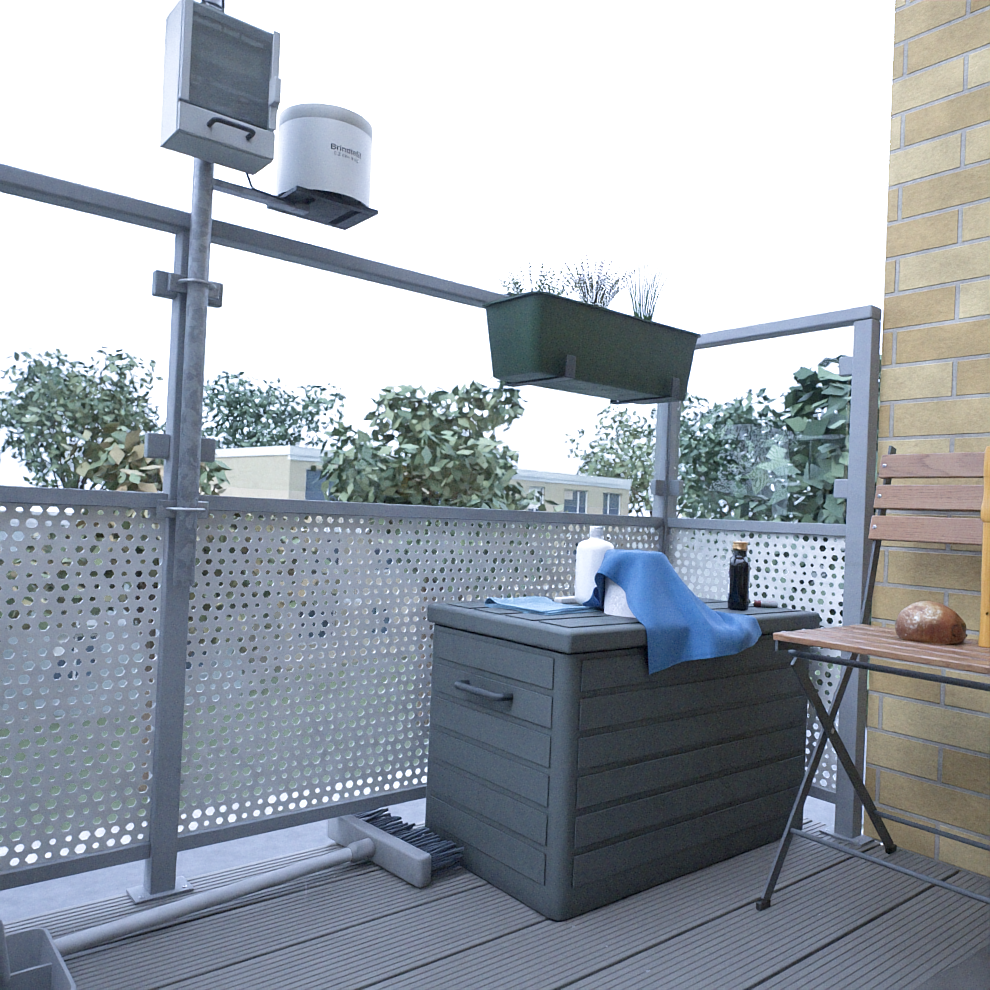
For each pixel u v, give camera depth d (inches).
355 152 55.38
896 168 67.82
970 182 63.34
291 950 46.59
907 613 52.97
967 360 62.98
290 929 48.89
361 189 55.98
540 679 52.63
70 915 49.39
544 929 50.21
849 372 68.78
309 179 54.19
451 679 59.96
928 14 66.33
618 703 53.72
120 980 42.97
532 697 53.15
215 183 52.21
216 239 54.27
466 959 46.45
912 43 67.23
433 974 44.84
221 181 52.45
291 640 58.44
